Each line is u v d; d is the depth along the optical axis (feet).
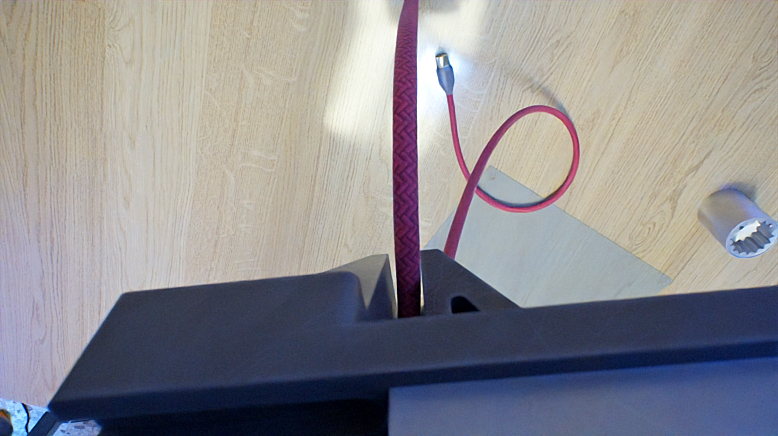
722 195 1.356
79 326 1.762
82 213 1.511
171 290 0.203
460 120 1.306
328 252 1.547
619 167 1.355
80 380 0.169
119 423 0.189
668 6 1.142
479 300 0.296
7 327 1.781
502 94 1.265
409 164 0.308
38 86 1.308
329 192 1.435
